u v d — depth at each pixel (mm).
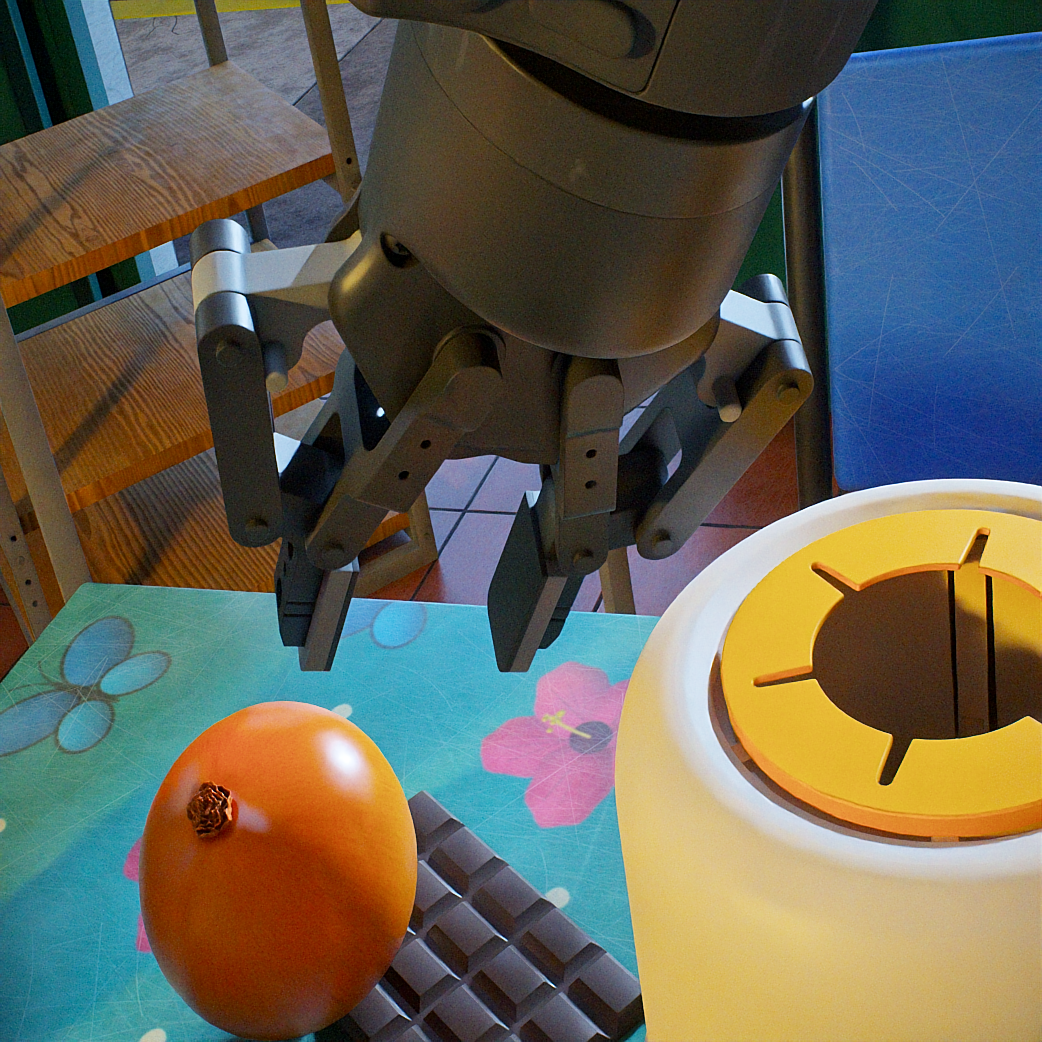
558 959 485
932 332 841
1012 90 797
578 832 533
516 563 405
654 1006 353
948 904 291
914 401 854
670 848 322
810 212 843
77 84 2566
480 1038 468
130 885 555
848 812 311
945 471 860
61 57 2554
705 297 301
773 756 323
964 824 302
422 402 329
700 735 334
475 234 286
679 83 255
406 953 498
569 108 264
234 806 438
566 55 255
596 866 519
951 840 304
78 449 1969
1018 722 318
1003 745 313
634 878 341
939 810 304
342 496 351
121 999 515
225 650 650
